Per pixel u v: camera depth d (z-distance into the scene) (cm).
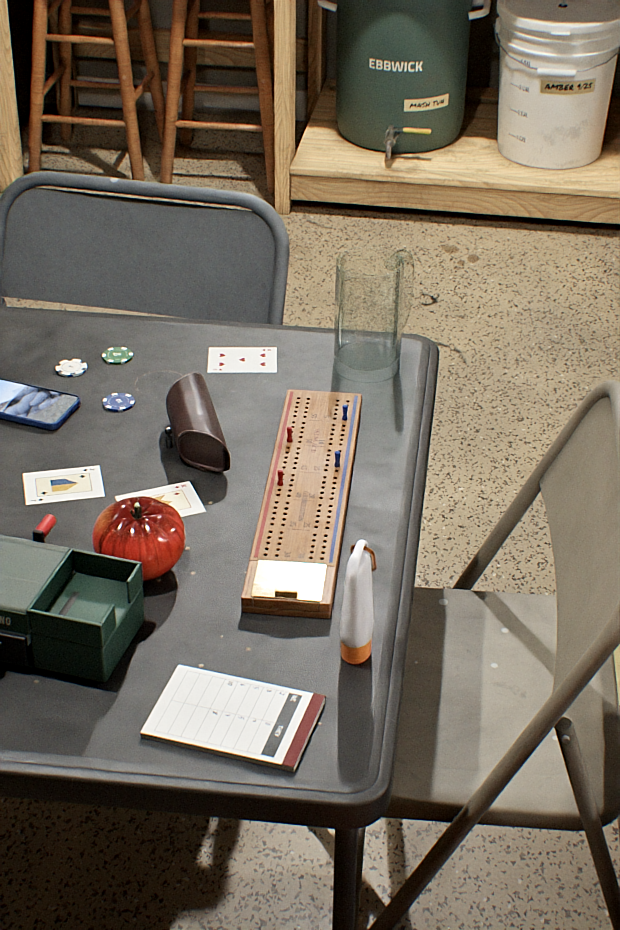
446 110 404.5
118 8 397.0
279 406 198.8
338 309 367.6
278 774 146.7
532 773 183.3
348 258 388.7
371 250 392.4
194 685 155.5
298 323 362.0
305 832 236.0
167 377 204.3
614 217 395.3
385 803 146.9
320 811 145.1
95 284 238.6
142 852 232.6
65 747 149.4
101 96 464.9
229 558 173.3
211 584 169.6
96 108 466.1
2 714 152.9
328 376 204.8
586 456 191.5
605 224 405.5
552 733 188.7
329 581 166.8
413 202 401.5
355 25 393.5
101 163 433.9
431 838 235.3
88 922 222.0
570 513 189.8
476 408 333.0
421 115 401.5
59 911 223.6
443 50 394.3
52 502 181.6
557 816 178.2
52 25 445.3
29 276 239.6
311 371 205.8
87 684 156.5
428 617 206.1
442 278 380.6
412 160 405.1
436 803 179.2
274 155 412.9
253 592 164.8
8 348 210.0
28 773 147.3
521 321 363.6
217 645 161.5
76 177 234.6
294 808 145.3
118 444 191.5
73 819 237.7
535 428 326.8
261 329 214.7
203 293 235.3
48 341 211.6
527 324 362.5
